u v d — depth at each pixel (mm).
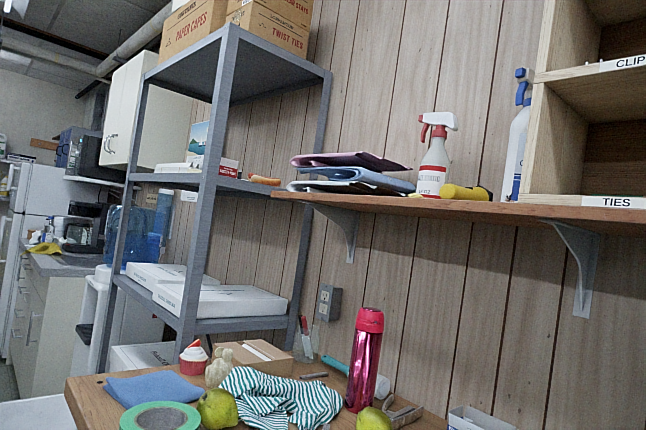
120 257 1697
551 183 675
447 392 943
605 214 534
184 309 1107
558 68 656
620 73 560
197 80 1667
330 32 1442
